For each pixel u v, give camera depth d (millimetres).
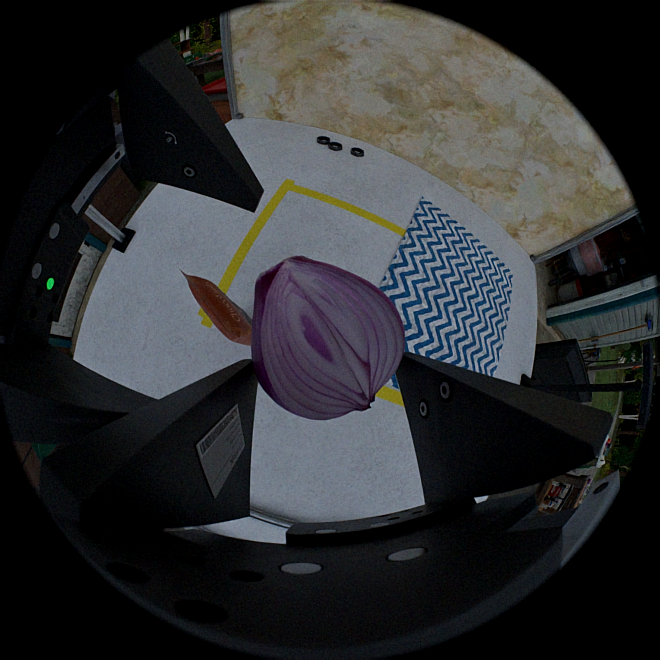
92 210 176
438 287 390
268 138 406
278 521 272
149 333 307
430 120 292
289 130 420
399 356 85
